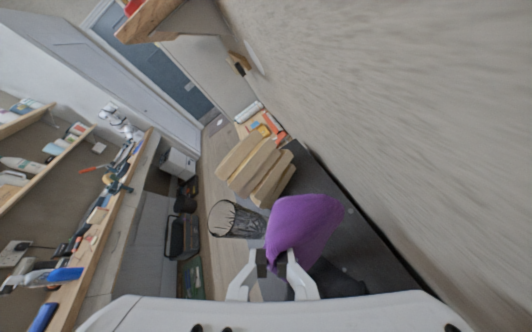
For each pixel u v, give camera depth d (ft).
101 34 4.804
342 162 0.781
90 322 0.178
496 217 0.191
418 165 0.286
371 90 0.285
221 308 0.214
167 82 6.859
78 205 3.429
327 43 0.309
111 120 4.096
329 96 0.465
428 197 0.310
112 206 2.844
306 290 0.260
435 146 0.225
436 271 0.473
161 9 0.715
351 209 0.922
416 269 0.657
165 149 6.325
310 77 0.495
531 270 0.182
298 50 0.441
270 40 0.577
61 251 2.485
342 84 0.362
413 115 0.231
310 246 0.468
